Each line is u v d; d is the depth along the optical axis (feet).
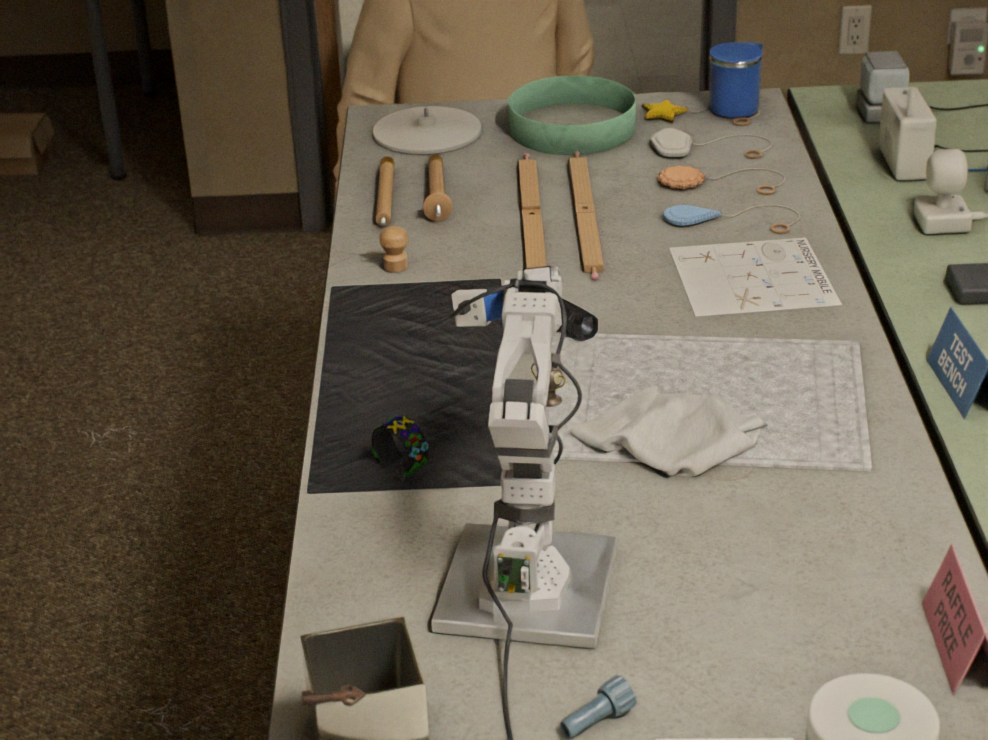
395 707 5.163
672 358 7.312
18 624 9.836
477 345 7.479
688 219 8.357
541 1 12.785
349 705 5.063
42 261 13.644
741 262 8.046
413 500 6.524
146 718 9.139
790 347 7.357
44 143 15.060
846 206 8.509
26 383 12.077
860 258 8.080
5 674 9.475
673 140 9.117
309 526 6.406
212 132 13.505
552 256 8.163
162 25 16.466
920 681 5.582
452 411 7.038
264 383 11.972
